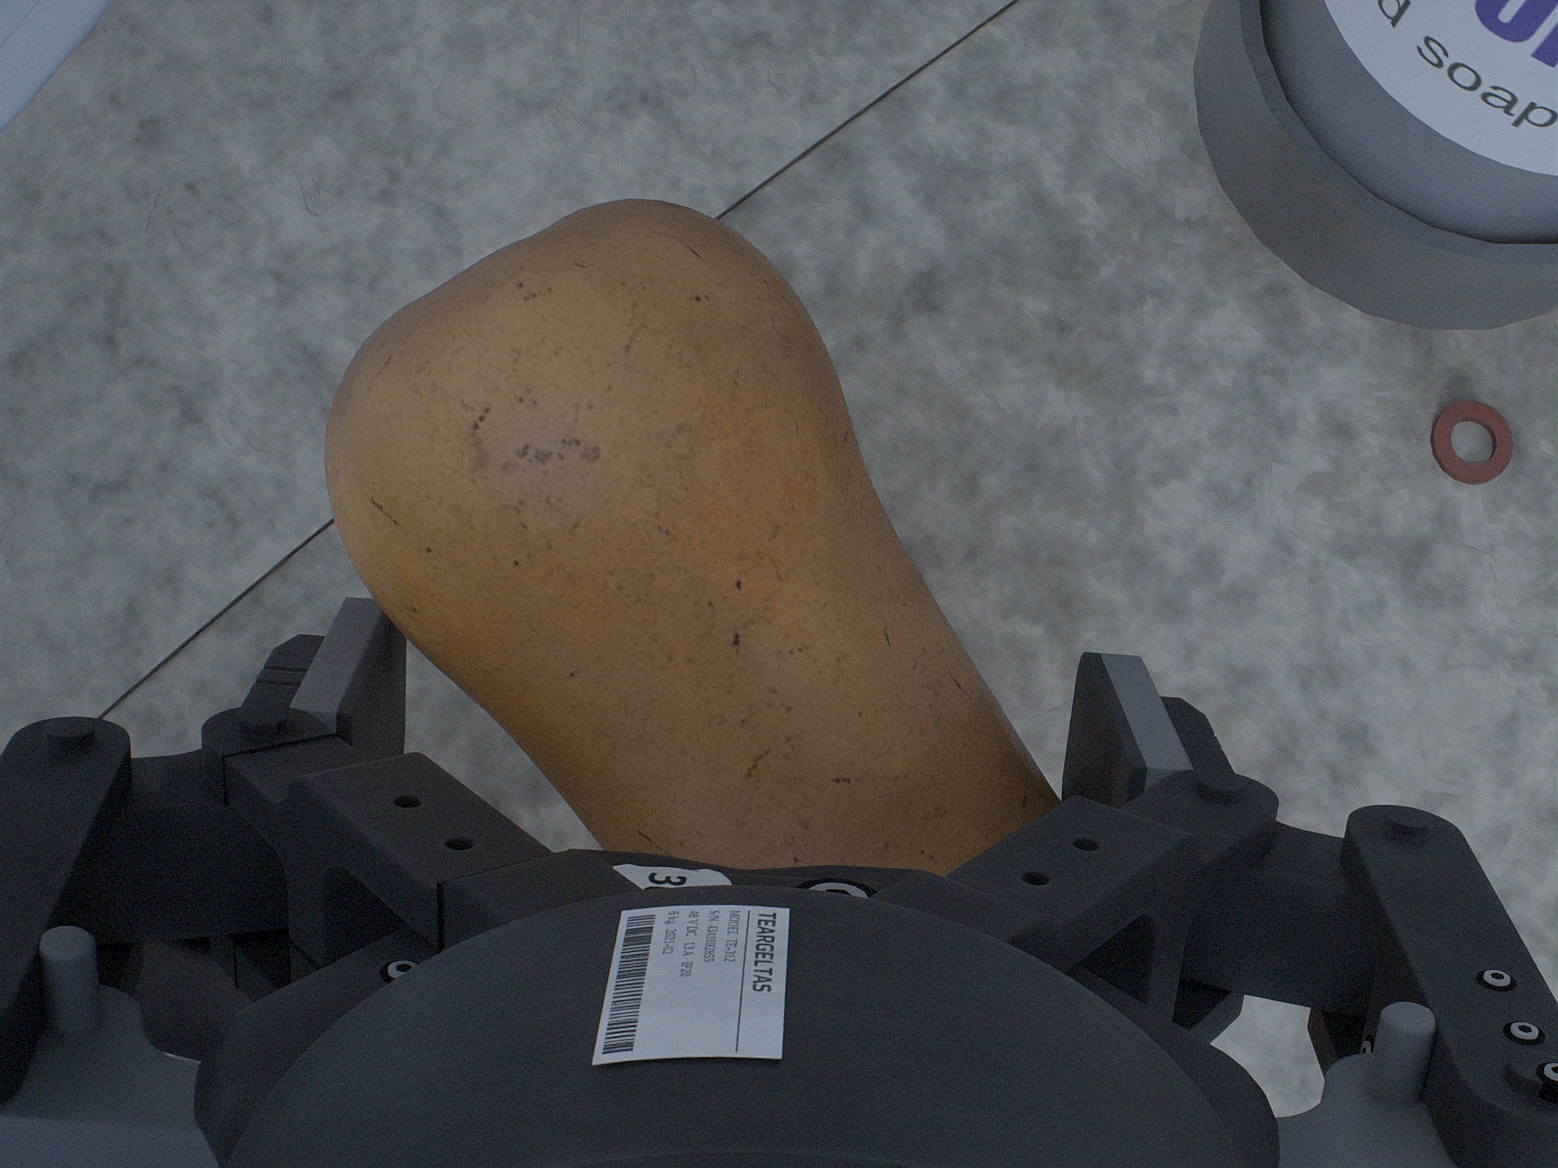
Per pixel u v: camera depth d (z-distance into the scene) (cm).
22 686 32.5
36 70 34.2
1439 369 39.6
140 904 18.5
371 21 36.1
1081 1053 12.3
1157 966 19.4
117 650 33.1
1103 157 38.9
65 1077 14.6
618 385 20.4
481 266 20.9
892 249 37.6
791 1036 11.1
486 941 12.2
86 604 33.1
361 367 21.0
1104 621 37.2
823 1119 10.4
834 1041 11.1
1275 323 39.0
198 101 35.1
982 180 38.2
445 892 15.8
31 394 33.4
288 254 35.0
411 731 34.0
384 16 36.2
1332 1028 21.2
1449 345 39.8
